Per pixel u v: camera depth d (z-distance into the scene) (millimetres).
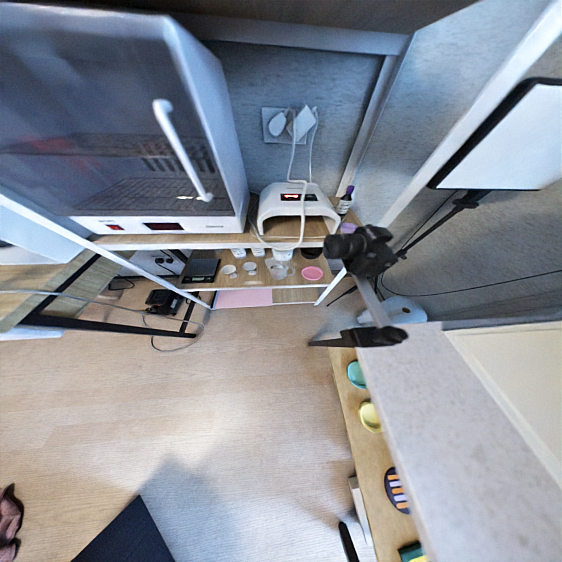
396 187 577
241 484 557
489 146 270
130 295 1057
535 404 210
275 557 471
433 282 714
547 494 164
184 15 247
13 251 365
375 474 416
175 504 525
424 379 230
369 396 527
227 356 831
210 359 819
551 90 211
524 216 443
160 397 708
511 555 141
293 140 384
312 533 499
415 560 333
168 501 528
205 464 584
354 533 502
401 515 376
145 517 497
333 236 270
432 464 175
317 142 432
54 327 343
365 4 200
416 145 454
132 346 846
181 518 508
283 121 367
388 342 218
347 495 551
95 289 439
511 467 176
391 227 784
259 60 303
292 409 699
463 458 179
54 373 752
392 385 223
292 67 313
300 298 990
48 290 320
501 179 330
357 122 398
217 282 681
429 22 233
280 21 256
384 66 310
